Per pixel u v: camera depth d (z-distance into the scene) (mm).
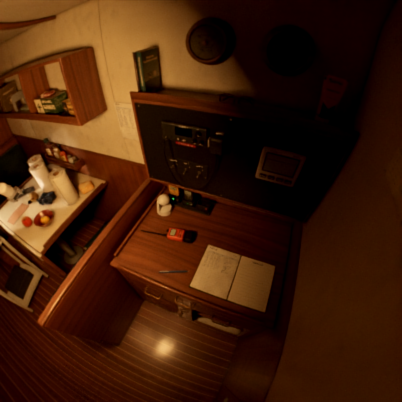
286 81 624
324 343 358
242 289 856
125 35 683
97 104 932
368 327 247
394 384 140
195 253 992
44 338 1284
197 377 1204
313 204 778
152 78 727
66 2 466
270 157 687
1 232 1469
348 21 392
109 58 784
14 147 1663
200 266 933
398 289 218
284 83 632
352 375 205
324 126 550
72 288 755
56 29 708
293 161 662
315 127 564
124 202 1677
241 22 534
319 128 561
